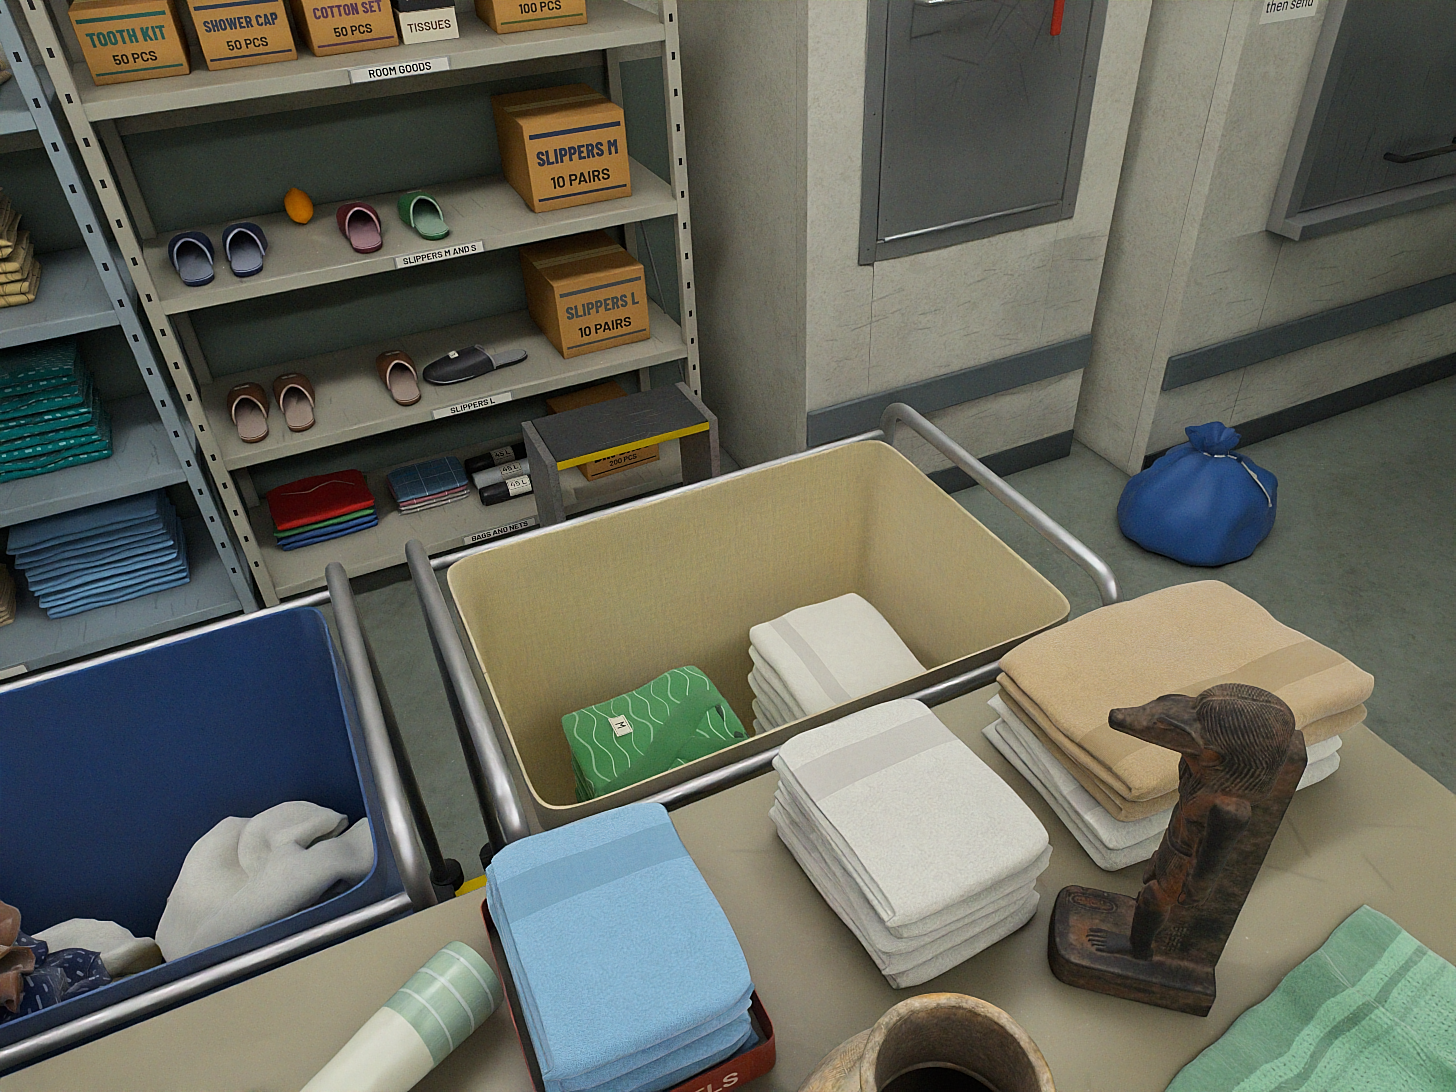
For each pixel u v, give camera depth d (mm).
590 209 2403
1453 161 2739
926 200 2374
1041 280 2666
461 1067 843
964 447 2881
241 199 2438
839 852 874
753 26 2241
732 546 1655
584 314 2581
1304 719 949
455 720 1624
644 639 1680
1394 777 1040
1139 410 2873
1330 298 2886
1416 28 2415
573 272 2567
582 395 3008
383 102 2457
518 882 852
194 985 953
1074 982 872
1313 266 2778
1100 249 2697
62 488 2231
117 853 1462
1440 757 2121
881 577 1794
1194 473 2598
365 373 2609
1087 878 961
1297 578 2592
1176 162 2515
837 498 1697
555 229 2343
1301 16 2289
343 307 2676
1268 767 690
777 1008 873
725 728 1494
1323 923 915
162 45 1957
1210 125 2396
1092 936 872
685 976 777
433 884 1808
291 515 2634
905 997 876
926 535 1613
